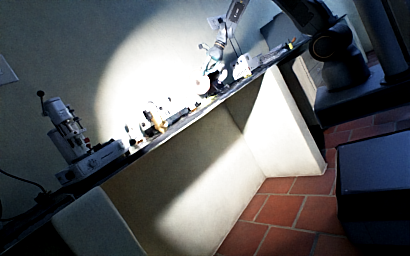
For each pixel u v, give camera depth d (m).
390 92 0.614
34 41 0.938
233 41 1.898
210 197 1.325
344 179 0.868
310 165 1.403
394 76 0.598
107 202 0.567
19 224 0.534
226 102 1.614
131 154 0.670
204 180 1.328
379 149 0.922
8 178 0.780
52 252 0.806
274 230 1.160
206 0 1.796
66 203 0.523
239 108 1.561
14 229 0.496
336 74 0.766
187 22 1.584
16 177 0.769
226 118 1.594
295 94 1.942
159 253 1.050
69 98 0.969
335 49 0.741
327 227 1.008
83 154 0.699
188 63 1.488
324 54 0.772
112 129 1.055
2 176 0.772
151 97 1.237
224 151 1.497
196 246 1.184
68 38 1.030
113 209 0.572
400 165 0.784
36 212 0.580
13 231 0.474
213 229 1.281
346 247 0.877
